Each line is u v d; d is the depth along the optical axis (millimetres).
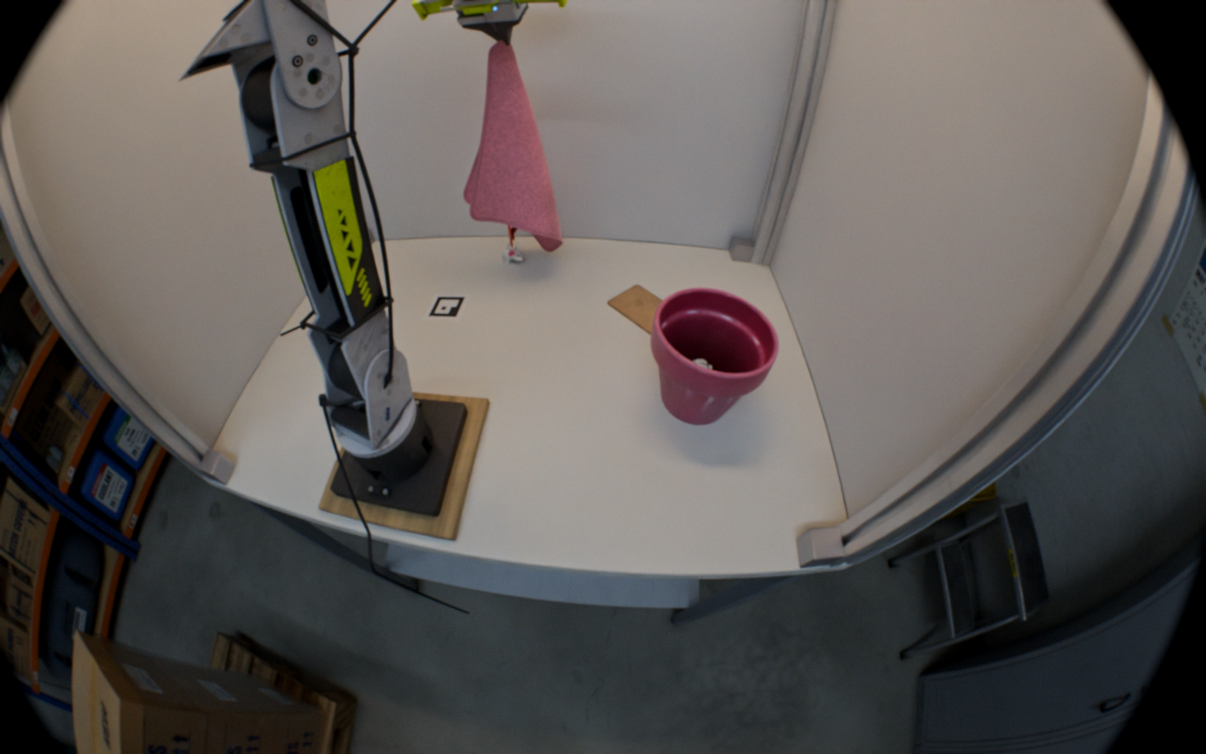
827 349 484
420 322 598
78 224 148
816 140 471
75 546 564
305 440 456
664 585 959
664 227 712
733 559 372
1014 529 684
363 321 288
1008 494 933
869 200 363
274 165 183
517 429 476
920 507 234
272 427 466
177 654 738
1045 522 685
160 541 1042
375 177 651
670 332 472
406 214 721
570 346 563
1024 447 149
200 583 982
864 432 383
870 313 381
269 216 516
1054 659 268
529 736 843
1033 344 152
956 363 241
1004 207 164
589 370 535
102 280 209
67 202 119
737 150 571
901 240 313
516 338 573
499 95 428
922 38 188
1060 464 669
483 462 447
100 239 192
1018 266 161
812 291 530
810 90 434
